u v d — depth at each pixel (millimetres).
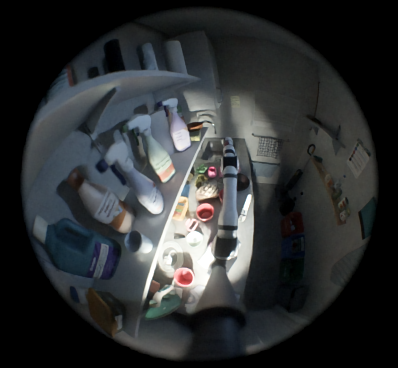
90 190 153
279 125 920
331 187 415
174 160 467
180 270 434
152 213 306
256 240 1217
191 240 585
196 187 852
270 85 591
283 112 776
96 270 112
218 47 378
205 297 63
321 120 457
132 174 203
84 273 72
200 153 1157
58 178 97
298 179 1138
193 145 527
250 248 494
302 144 951
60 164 100
